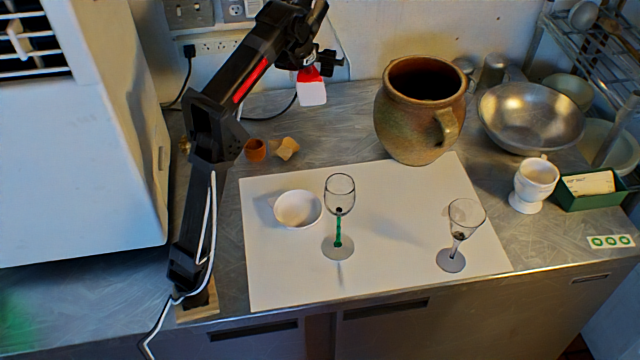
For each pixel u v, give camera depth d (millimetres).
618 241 1160
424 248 1151
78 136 845
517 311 1274
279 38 898
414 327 1240
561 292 1234
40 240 1022
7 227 978
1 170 871
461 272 1109
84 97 791
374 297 1075
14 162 863
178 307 1045
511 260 1129
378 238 1170
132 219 1022
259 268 1119
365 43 1495
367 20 1439
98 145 866
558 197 1239
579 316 1368
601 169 1239
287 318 1079
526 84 1403
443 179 1290
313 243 1162
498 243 1158
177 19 1284
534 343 1464
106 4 865
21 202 935
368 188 1272
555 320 1361
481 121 1304
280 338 1161
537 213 1216
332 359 1373
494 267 1116
